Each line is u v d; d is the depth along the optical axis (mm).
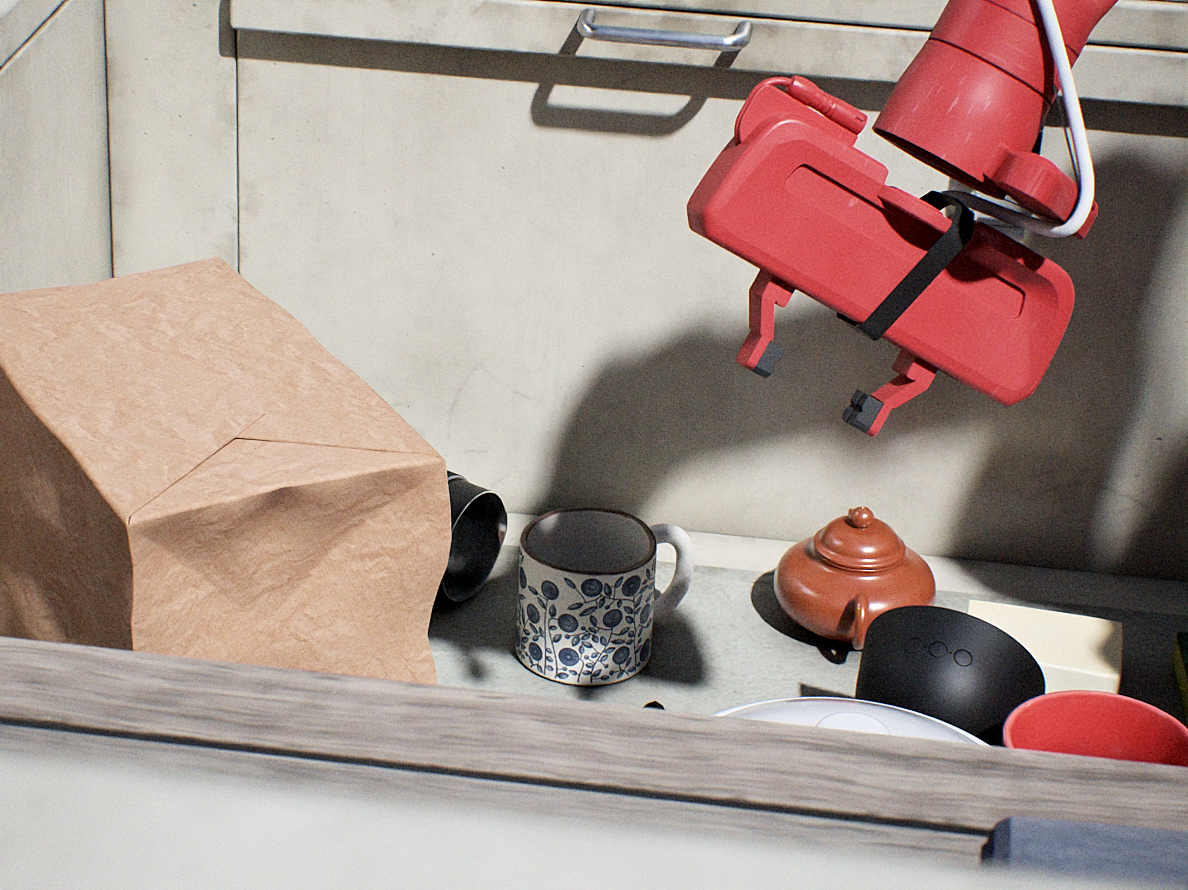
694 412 1873
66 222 1770
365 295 1870
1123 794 896
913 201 1333
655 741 914
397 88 1800
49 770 292
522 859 280
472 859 279
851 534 1766
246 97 1819
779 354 1355
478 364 1881
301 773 890
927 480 1869
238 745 906
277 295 1880
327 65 1800
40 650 952
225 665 947
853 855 284
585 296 1846
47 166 1716
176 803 286
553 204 1820
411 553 1249
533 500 1921
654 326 1849
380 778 889
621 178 1805
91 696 927
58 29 1711
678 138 1787
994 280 1365
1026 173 1293
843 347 1835
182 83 1821
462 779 891
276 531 1230
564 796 884
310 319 1884
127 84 1827
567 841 283
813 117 1339
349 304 1875
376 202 1839
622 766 900
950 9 1346
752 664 1754
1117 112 1736
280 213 1853
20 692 927
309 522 1229
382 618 1261
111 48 1818
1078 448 1842
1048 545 1878
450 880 276
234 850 279
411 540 1247
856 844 866
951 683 1580
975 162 1327
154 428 1241
